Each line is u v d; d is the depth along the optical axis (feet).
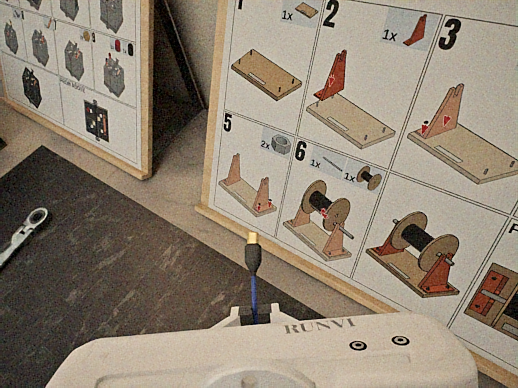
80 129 2.049
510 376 1.062
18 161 2.111
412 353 0.544
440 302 1.135
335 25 1.054
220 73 1.355
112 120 1.844
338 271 1.325
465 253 1.044
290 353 0.574
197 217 1.658
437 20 0.905
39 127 2.278
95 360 0.606
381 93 1.040
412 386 0.445
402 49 0.972
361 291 1.287
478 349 1.111
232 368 0.475
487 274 1.027
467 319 1.102
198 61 1.905
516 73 0.848
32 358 1.387
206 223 1.630
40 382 1.328
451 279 1.092
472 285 1.061
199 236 1.595
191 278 1.478
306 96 1.179
